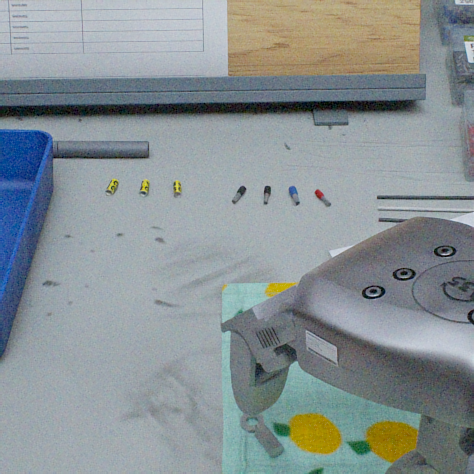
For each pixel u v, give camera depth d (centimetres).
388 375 33.9
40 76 70.9
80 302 56.2
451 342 32.8
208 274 58.0
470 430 36.5
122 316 55.4
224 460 47.5
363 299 35.0
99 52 70.6
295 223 61.5
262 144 68.0
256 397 43.3
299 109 71.3
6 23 70.2
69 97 68.8
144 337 54.1
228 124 69.9
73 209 62.7
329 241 60.1
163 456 48.0
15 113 71.3
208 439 48.7
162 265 58.6
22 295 56.7
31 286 57.3
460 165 66.0
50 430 49.3
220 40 70.5
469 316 33.3
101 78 68.6
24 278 56.3
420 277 35.6
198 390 51.2
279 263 58.6
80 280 57.7
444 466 37.8
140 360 52.8
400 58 70.8
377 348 33.7
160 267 58.5
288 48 70.6
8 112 71.4
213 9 70.1
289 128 69.5
